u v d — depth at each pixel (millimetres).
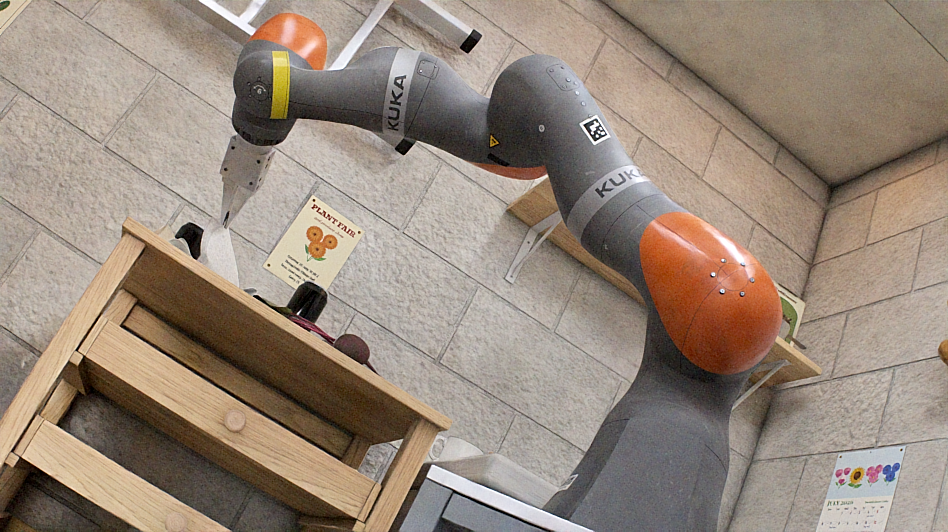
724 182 2459
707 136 2479
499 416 1971
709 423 982
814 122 2460
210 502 1658
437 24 2112
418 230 2010
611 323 2165
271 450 1314
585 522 860
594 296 2165
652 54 2475
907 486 1685
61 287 1641
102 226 1708
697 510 917
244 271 1813
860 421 1941
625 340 2169
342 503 1338
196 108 1860
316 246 1894
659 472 878
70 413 1587
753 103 2517
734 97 2534
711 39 2380
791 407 2218
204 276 1322
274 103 1206
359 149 2001
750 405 2287
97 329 1249
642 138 2369
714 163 2462
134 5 1857
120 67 1808
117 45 1820
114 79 1796
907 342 1946
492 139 1269
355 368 1387
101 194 1723
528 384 2024
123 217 1732
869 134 2389
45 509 1518
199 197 1813
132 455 1618
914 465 1702
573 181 1162
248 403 1729
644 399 1009
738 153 2516
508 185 2145
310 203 1914
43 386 1189
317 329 1455
